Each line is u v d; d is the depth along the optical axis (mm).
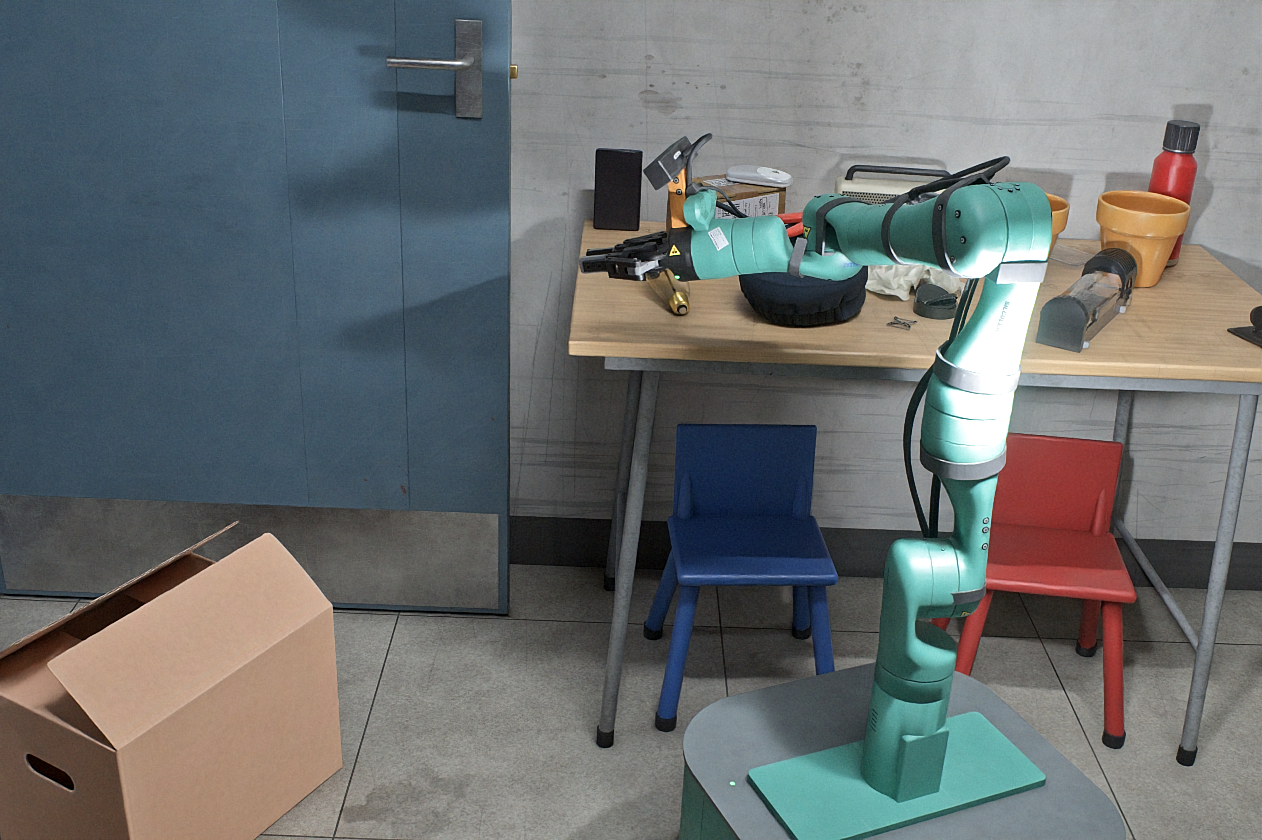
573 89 2320
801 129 2346
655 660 2426
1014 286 1393
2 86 2127
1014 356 1409
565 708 2288
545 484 2636
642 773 2142
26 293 2271
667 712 2232
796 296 1891
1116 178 2378
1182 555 2694
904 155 2364
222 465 2404
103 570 2494
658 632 2481
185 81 2123
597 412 2572
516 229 2424
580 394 2556
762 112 2334
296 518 2446
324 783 2089
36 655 1856
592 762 2162
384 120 2148
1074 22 2268
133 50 2103
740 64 2301
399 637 2459
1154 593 2703
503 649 2439
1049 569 2217
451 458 2395
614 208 2320
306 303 2276
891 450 2601
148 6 2075
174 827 1805
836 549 2692
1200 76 2303
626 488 2544
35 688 1788
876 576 2717
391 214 2212
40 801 1820
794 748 1740
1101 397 2553
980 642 2519
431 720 2243
